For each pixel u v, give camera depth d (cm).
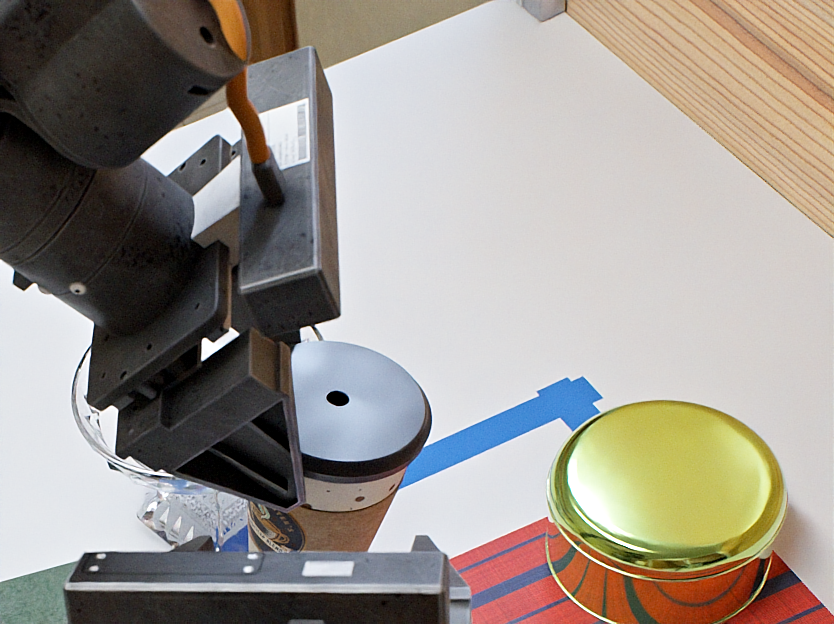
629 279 116.6
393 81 137.0
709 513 91.9
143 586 47.5
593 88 131.7
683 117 127.4
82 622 48.5
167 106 47.9
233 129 136.5
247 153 54.5
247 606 47.0
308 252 50.1
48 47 47.2
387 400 63.9
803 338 110.0
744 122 120.5
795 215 118.0
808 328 110.6
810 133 113.4
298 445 58.7
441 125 132.0
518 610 99.0
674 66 126.4
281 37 241.0
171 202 54.9
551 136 128.7
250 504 67.4
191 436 56.2
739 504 91.9
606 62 133.6
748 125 120.1
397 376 65.0
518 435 108.6
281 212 51.8
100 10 45.9
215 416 55.2
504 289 118.2
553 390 110.8
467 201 125.3
